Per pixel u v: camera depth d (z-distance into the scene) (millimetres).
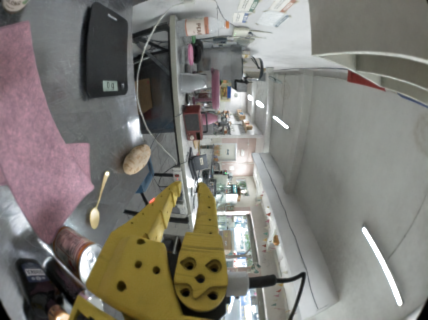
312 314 1006
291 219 2676
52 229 115
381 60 157
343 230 1405
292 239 2260
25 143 75
